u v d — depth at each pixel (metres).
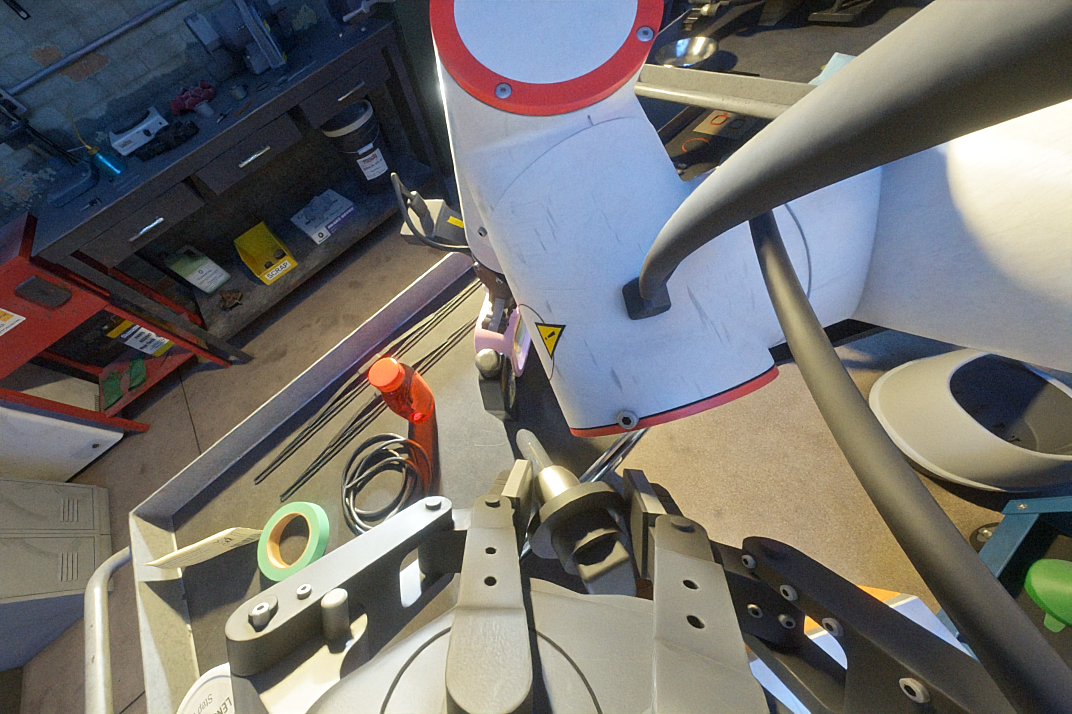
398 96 2.021
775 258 0.065
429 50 1.703
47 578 1.266
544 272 0.117
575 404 0.122
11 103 1.263
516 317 0.421
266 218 2.090
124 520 1.580
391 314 0.603
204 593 0.478
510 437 0.472
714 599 0.055
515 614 0.051
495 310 0.313
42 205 1.379
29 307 1.254
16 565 1.224
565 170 0.107
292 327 1.941
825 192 0.097
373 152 1.795
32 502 1.401
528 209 0.116
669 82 0.732
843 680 0.064
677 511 0.101
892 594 0.329
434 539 0.094
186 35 1.466
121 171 1.312
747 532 0.970
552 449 0.449
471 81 0.104
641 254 0.101
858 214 0.095
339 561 0.075
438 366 0.563
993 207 0.075
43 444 1.584
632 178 0.104
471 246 0.231
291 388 0.561
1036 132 0.072
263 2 1.388
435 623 0.059
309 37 1.581
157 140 1.286
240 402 1.757
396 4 1.508
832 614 0.058
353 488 0.489
